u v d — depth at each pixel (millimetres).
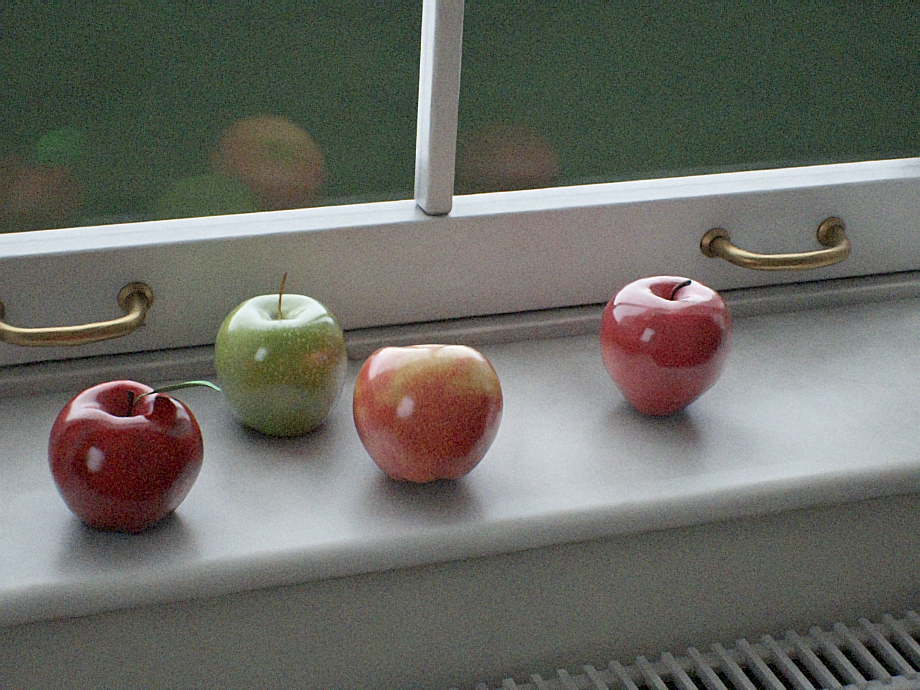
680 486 1087
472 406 1028
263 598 1048
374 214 1195
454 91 1165
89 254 1127
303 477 1073
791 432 1150
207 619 1042
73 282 1131
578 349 1233
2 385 1131
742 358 1234
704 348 1113
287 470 1079
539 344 1236
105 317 1147
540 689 1082
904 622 1168
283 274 1175
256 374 1078
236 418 1128
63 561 986
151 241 1141
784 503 1099
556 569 1108
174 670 1049
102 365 1152
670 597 1146
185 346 1174
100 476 975
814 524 1160
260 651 1063
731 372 1216
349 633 1078
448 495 1064
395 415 1025
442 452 1030
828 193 1285
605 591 1127
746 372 1217
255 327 1081
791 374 1218
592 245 1240
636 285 1138
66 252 1122
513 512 1052
